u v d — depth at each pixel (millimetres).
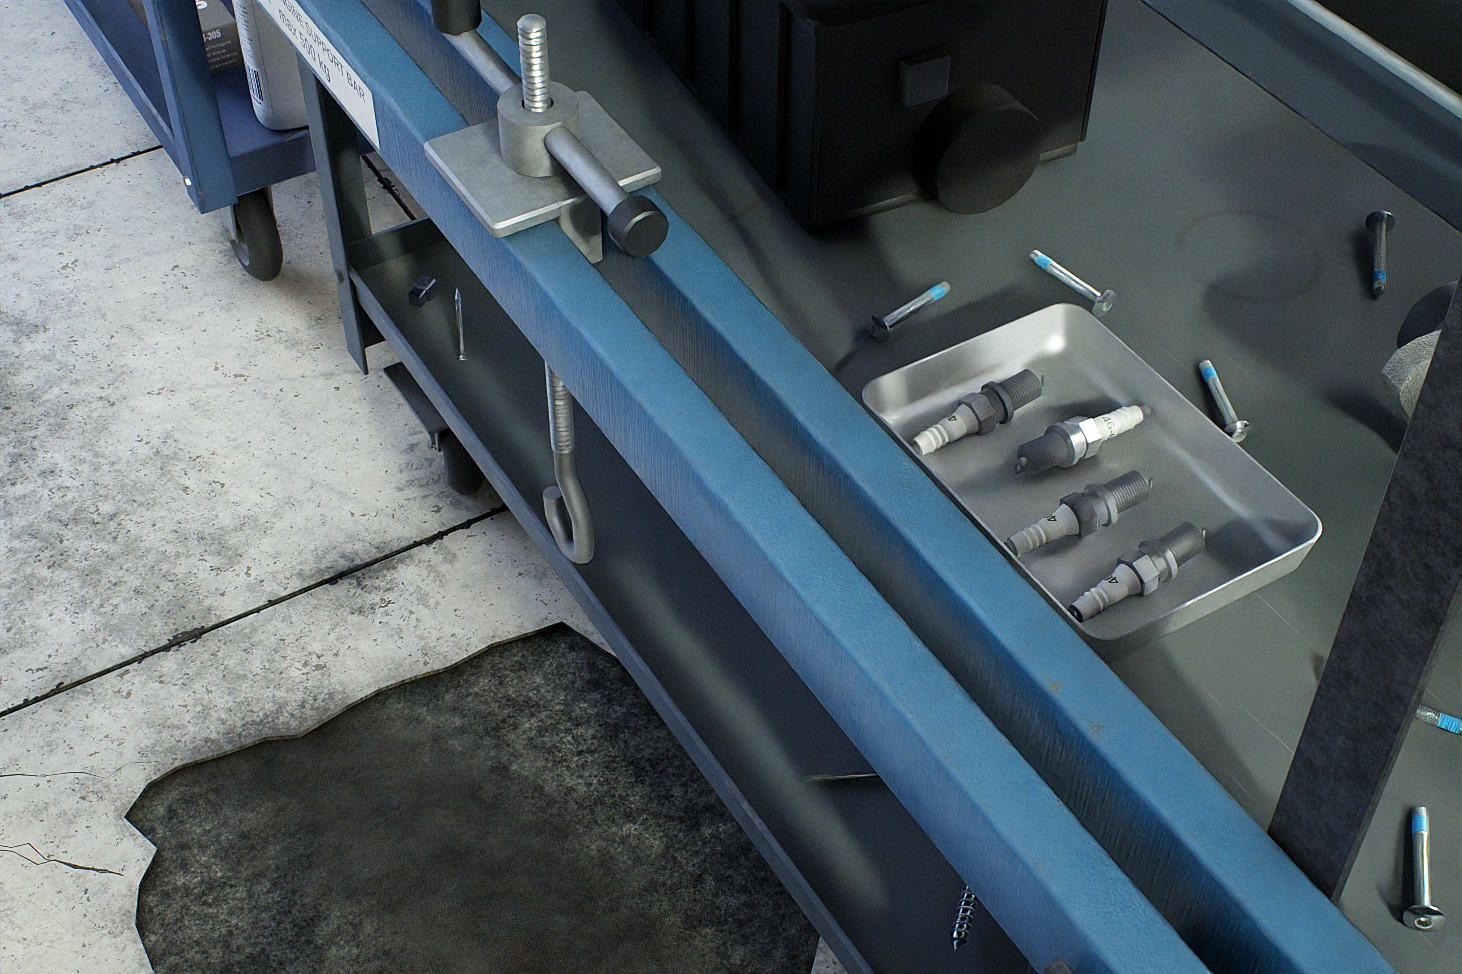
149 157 1875
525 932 1289
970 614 677
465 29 863
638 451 766
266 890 1310
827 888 1076
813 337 910
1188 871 612
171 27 1483
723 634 1202
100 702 1414
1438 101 454
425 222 1441
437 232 1453
